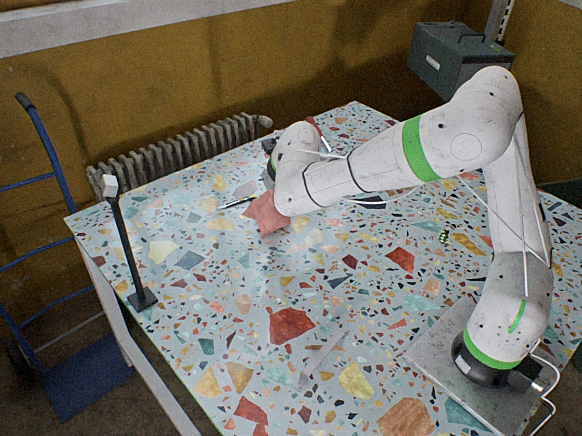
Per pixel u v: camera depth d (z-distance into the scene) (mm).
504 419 889
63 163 1724
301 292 1151
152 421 1693
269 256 1249
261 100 2298
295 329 1060
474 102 677
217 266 1209
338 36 2449
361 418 895
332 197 906
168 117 1956
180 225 1334
